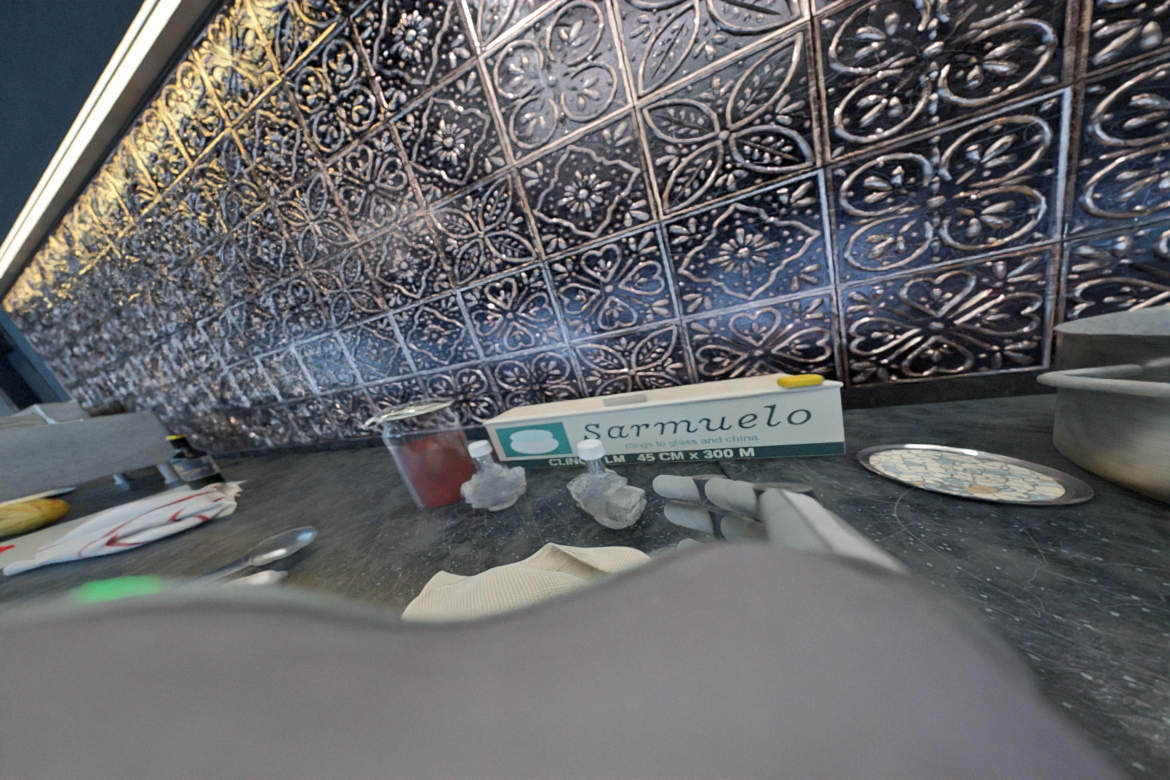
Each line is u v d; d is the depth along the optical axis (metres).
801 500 0.063
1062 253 0.290
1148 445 0.155
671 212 0.383
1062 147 0.270
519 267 0.472
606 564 0.153
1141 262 0.278
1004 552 0.146
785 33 0.300
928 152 0.297
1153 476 0.156
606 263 0.430
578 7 0.346
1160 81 0.244
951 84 0.279
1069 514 0.161
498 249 0.476
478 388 0.584
